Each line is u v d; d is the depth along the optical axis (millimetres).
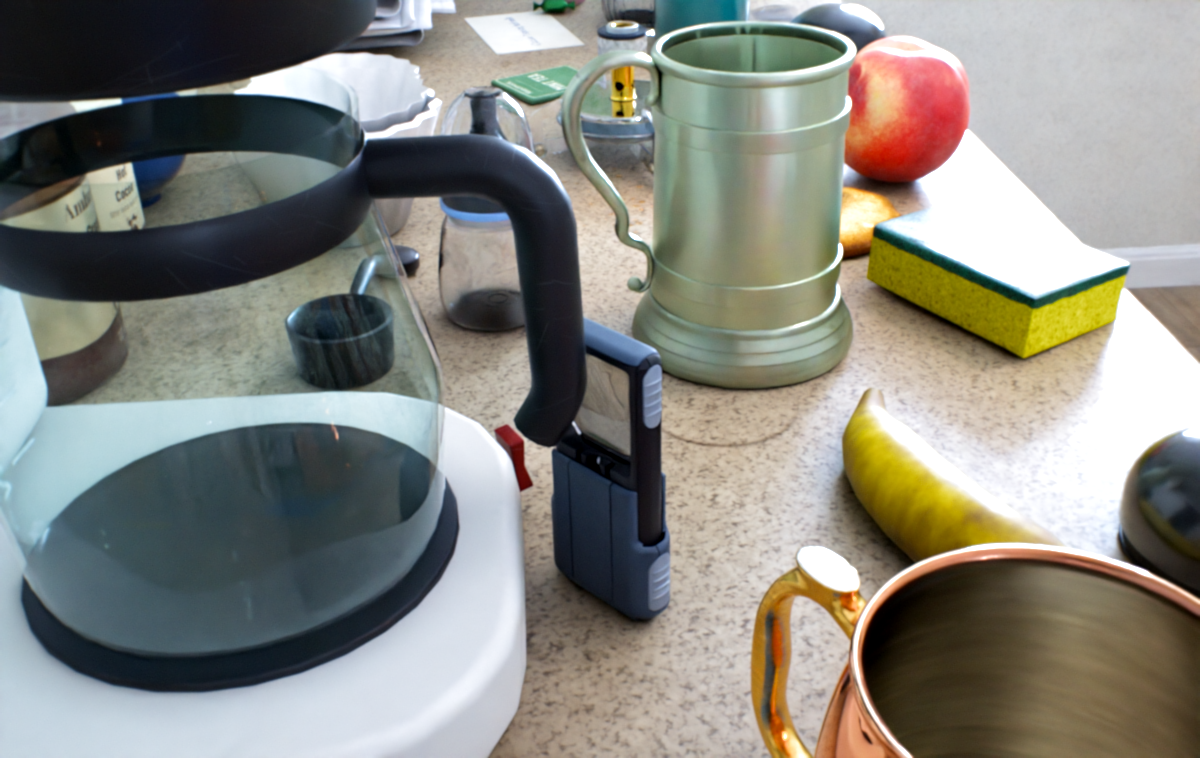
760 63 550
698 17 978
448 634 344
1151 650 276
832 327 544
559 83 917
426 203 729
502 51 1014
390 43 1032
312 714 319
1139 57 2399
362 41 1028
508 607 355
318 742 310
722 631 401
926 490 416
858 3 2306
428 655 337
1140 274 2629
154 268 279
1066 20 2351
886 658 289
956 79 695
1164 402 518
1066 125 2459
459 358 564
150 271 280
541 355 349
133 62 251
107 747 310
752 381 530
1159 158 2510
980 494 410
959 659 299
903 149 699
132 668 331
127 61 250
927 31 2342
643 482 375
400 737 314
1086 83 2418
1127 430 500
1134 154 2502
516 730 366
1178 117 2468
